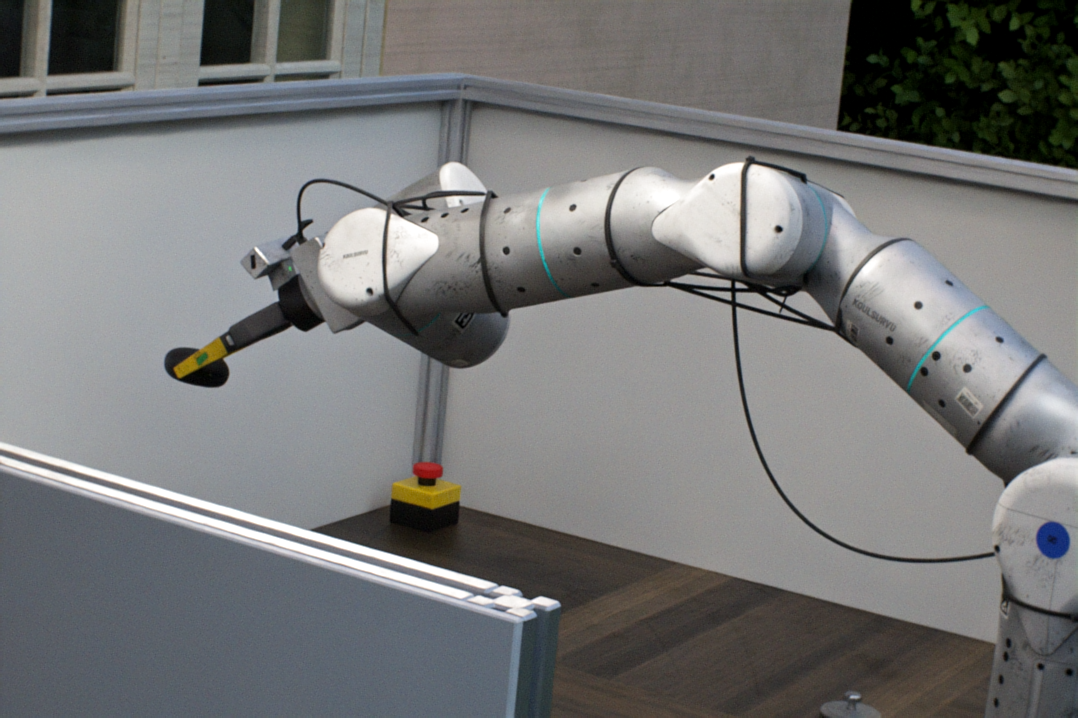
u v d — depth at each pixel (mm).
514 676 946
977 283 2835
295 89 2842
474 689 954
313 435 3065
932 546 2912
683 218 2045
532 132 3139
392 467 3239
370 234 2209
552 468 3193
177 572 1031
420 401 3257
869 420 2935
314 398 3052
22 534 1080
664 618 2872
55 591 1073
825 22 4975
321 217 2989
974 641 2887
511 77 3919
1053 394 1962
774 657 2764
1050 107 8657
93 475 1087
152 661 1047
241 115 2811
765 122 2929
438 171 2354
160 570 1036
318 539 1023
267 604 1006
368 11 3538
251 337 2398
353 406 3131
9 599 1090
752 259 2012
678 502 3096
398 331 2263
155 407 2778
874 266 2031
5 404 2554
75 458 2671
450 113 3174
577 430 3164
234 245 2848
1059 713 1881
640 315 3089
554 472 3192
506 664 944
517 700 953
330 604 988
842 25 5055
